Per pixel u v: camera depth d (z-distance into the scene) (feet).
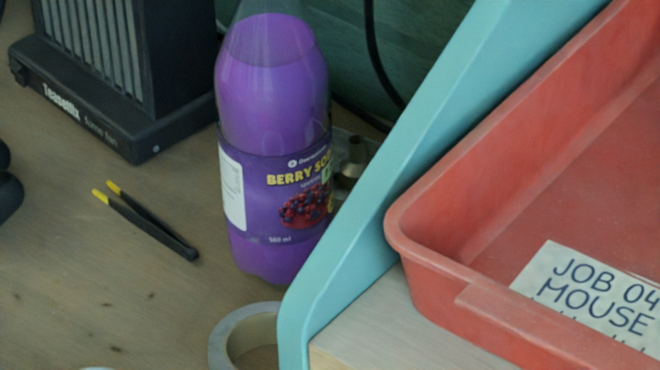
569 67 2.844
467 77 2.698
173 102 4.100
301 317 2.621
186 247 3.905
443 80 2.691
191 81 4.107
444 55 2.707
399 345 2.628
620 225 2.786
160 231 3.930
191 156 4.157
